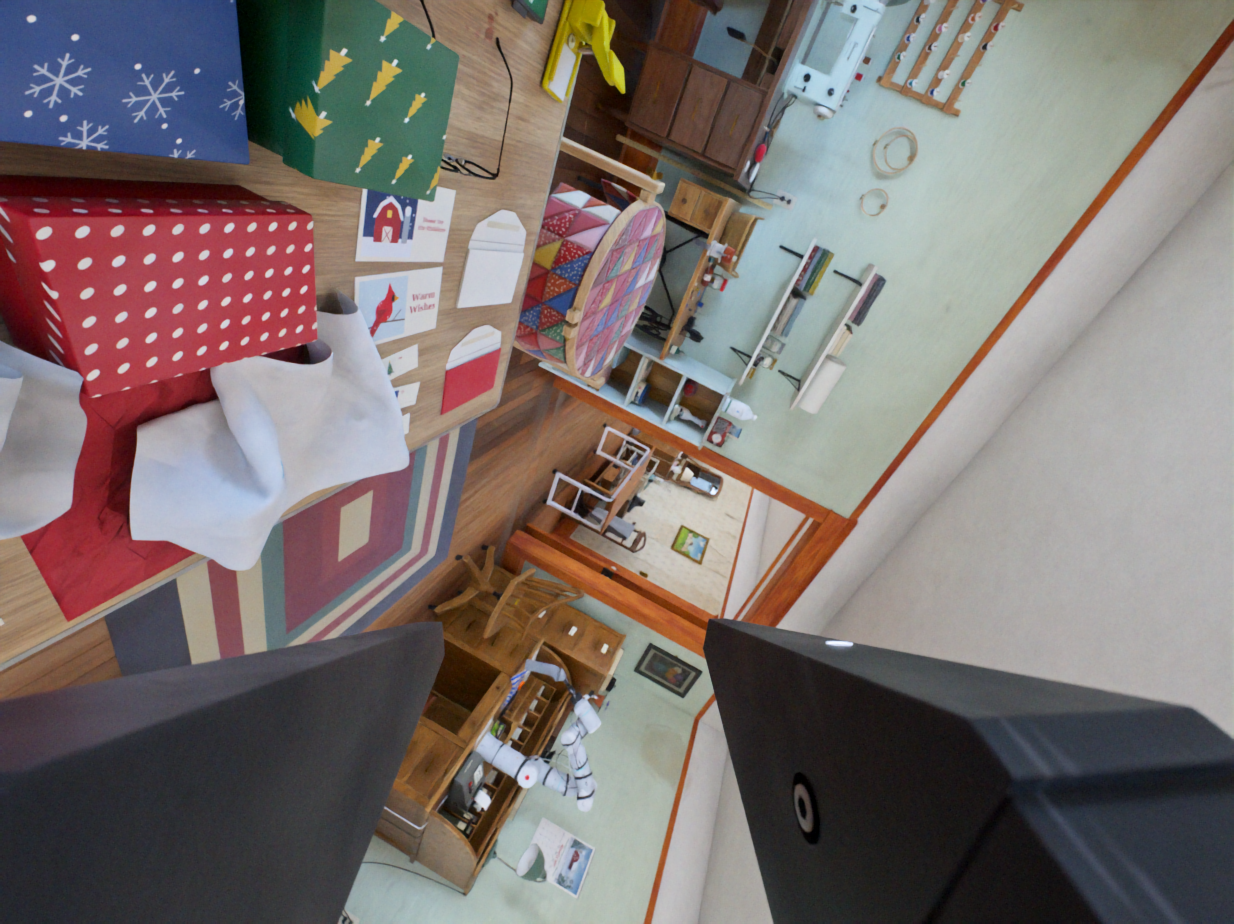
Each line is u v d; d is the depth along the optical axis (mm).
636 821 3468
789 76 1997
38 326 281
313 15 303
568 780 2975
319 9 301
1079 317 2323
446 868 2737
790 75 1994
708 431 2754
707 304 2805
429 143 420
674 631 3933
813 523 3301
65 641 1132
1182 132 1973
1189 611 1309
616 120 2366
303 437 556
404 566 2539
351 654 69
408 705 93
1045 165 2135
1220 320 1658
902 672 59
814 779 65
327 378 507
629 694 4262
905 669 60
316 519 1729
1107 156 2066
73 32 237
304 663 62
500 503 3468
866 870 53
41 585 385
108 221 270
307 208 438
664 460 7144
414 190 430
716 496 7614
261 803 51
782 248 2564
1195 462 1496
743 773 92
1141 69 1934
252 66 329
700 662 4015
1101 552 1654
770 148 2404
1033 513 2057
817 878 63
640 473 5163
